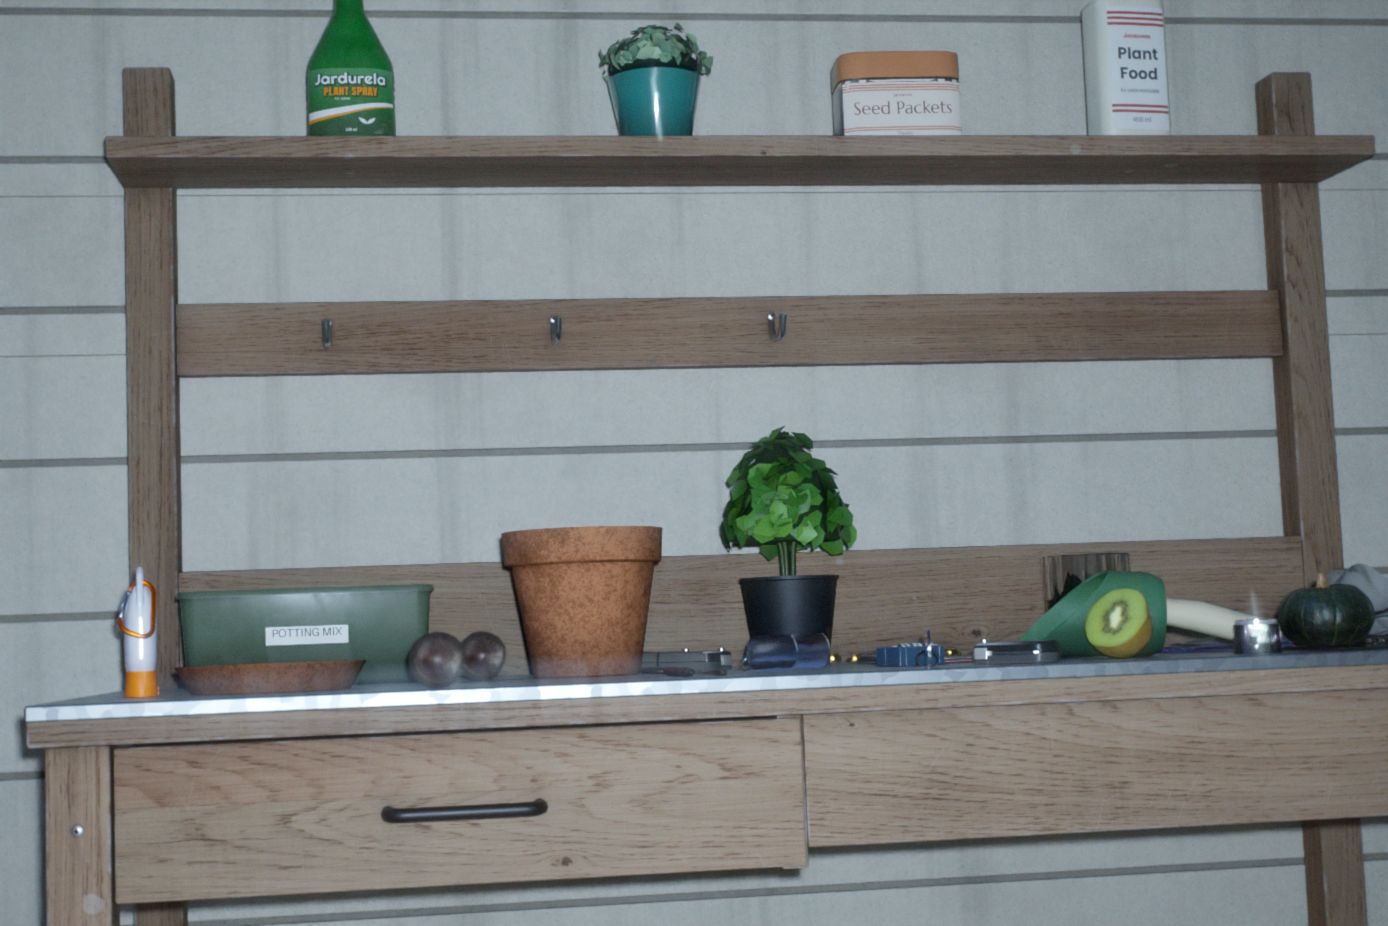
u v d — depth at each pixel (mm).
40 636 1944
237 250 2007
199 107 2015
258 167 1859
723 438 2061
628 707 1467
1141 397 2132
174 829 1429
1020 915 2060
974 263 2118
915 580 2000
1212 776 1547
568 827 1469
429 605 1759
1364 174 2193
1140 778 1538
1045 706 1533
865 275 2100
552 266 2052
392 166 1875
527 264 2048
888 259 2105
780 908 2025
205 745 1438
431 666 1469
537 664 1695
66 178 1989
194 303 1996
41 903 1922
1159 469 2127
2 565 1945
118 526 1965
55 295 1977
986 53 2142
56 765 1419
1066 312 2065
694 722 1492
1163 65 1999
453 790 1460
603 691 1465
